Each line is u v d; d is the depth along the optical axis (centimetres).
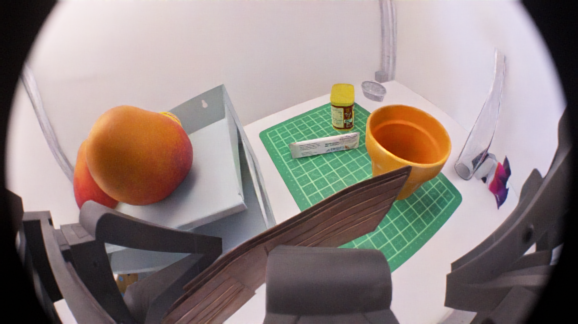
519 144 14.8
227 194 16.8
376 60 54.7
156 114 15.2
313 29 41.6
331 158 39.9
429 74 41.8
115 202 19.7
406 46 44.2
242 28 35.9
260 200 24.8
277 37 40.6
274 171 41.1
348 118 41.3
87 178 14.4
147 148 12.9
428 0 22.8
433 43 33.2
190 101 29.1
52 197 15.1
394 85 56.2
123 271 19.8
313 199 34.4
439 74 37.8
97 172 9.3
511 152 19.1
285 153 43.6
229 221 24.7
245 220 24.2
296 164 40.8
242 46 39.2
